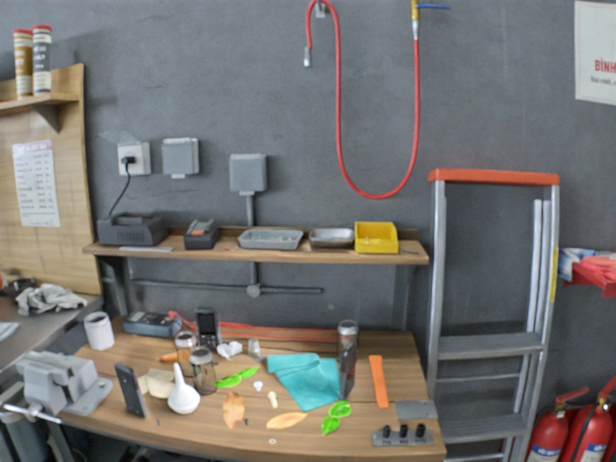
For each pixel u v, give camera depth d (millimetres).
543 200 987
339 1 902
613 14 821
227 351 923
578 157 944
